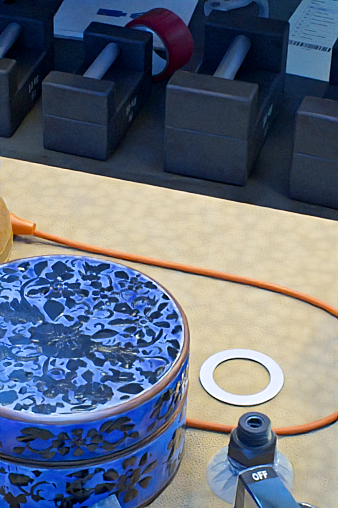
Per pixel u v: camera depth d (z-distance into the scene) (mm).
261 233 715
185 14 2338
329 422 606
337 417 609
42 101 1973
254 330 656
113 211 726
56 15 2323
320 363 639
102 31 2071
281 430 600
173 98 1906
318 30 2317
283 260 698
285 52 2059
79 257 598
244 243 708
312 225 722
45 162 1993
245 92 1888
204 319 661
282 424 607
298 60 2238
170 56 2125
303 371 634
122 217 722
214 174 1957
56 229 713
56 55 2231
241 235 713
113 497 548
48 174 751
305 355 643
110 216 723
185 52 2146
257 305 670
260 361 637
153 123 2082
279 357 641
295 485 579
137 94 2064
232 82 1907
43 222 717
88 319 566
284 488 537
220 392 620
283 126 2085
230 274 683
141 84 2072
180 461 585
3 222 654
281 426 606
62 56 2229
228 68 1959
